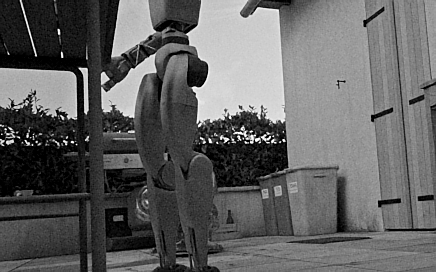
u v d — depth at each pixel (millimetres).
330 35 5243
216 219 3691
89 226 5048
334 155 5212
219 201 5654
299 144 6053
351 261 2020
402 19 4067
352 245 2957
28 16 1250
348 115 4920
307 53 5787
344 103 4991
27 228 4813
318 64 5523
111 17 1296
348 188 4948
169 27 1706
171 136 1557
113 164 4680
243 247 3689
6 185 5115
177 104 1565
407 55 4013
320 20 5456
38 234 4846
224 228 5307
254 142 6380
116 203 5184
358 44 4716
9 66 1465
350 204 4917
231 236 5329
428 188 3800
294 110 6176
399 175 4147
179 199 1572
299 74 6012
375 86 4461
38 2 1180
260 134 6404
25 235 4798
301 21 5927
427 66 3783
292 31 6186
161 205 1734
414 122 3945
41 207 4885
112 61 1810
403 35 4058
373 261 1958
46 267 3218
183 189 1556
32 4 1187
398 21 4118
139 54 1853
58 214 1511
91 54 862
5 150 5179
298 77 6042
